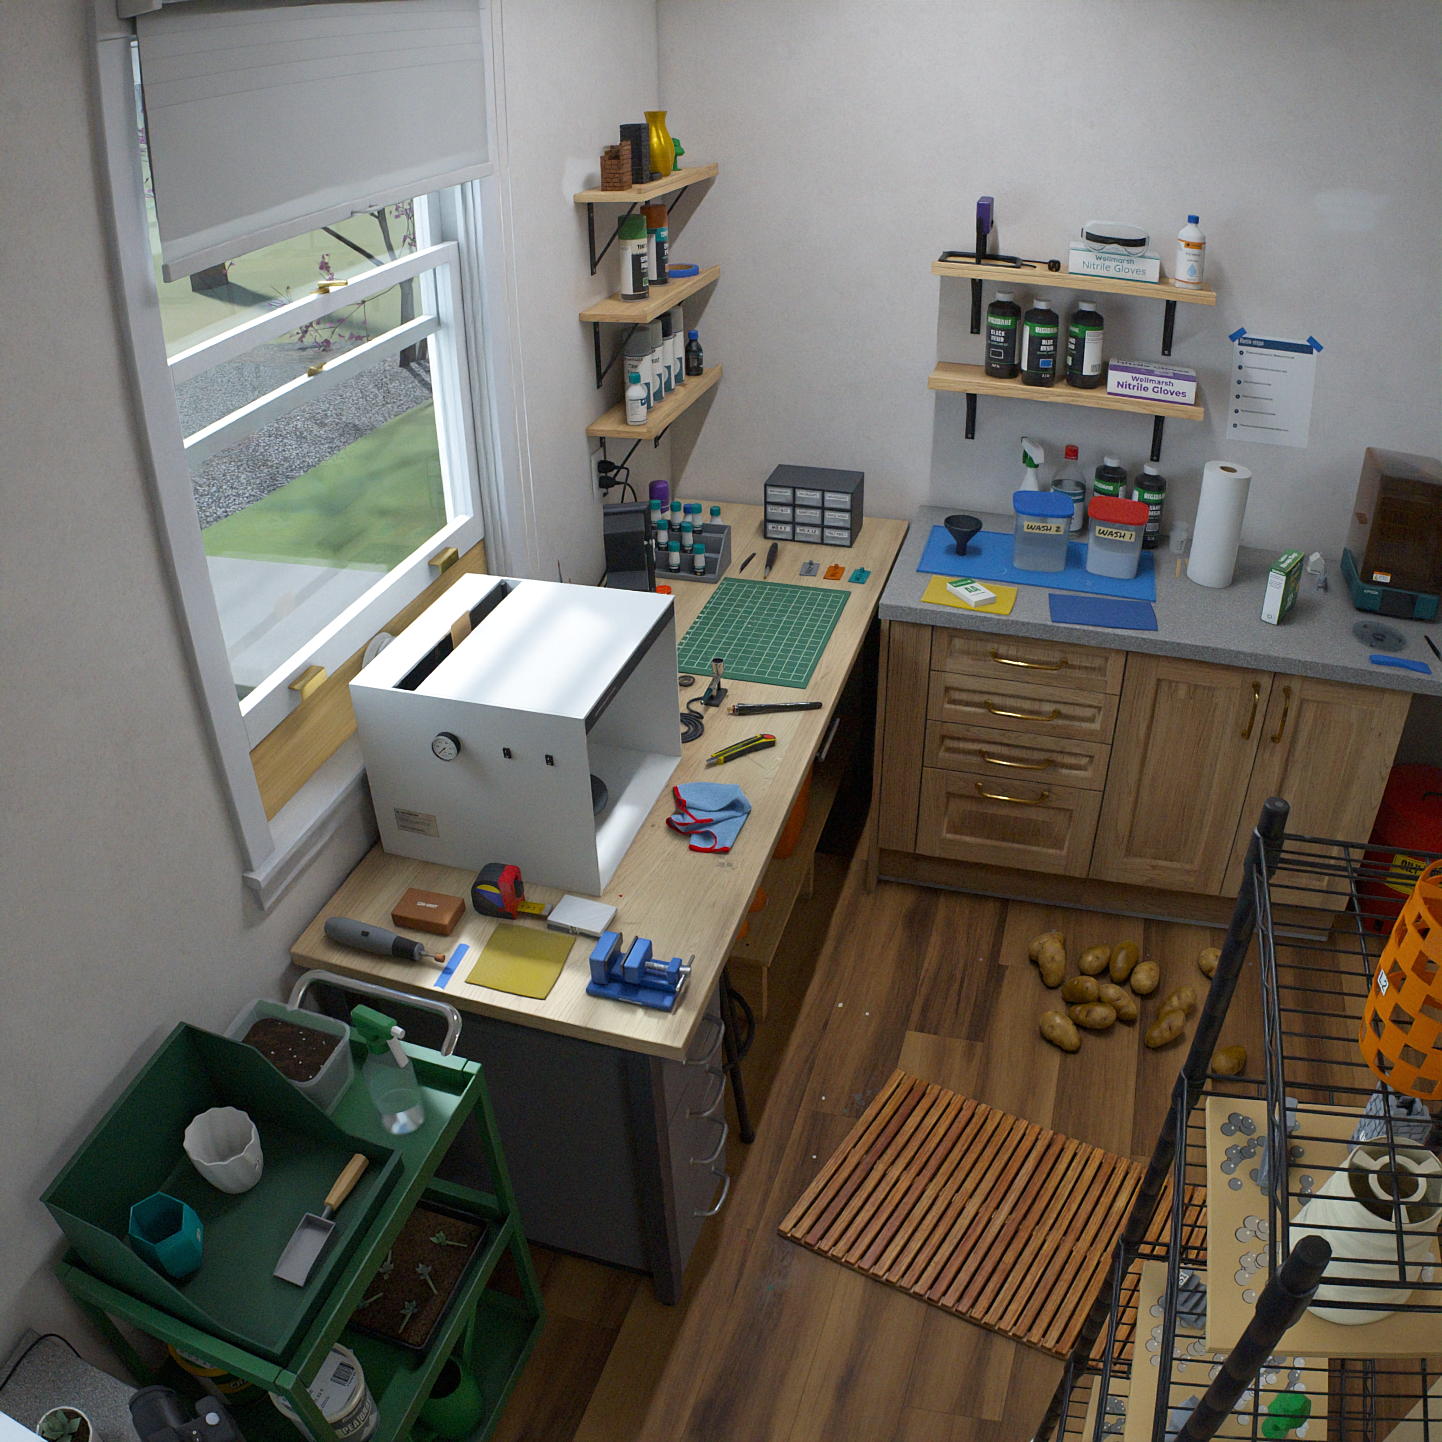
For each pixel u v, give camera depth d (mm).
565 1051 1823
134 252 1237
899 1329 2028
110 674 1353
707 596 2805
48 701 1251
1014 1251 2142
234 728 1598
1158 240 2627
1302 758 2582
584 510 2768
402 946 1758
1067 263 2725
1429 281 2450
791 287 2957
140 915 1453
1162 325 2731
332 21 1463
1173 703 2613
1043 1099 2503
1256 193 2491
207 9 1216
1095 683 2645
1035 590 2703
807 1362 1974
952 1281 2115
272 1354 1179
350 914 1862
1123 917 3007
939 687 2766
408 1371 1526
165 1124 1419
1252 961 2834
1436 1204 646
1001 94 2556
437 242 2059
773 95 2707
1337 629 2541
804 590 2818
